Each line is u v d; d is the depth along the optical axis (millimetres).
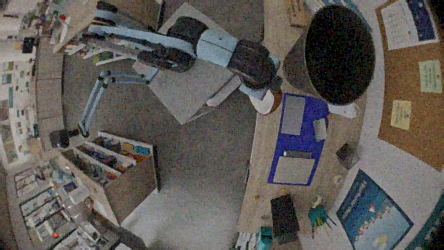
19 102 2769
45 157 2481
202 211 1861
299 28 432
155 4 1182
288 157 547
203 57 181
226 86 1285
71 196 772
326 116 478
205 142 1610
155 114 1692
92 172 1264
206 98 665
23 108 3172
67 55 2082
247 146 1509
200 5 1287
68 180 971
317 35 320
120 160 1457
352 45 231
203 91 661
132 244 2861
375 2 166
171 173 1825
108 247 2393
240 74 172
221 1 1228
